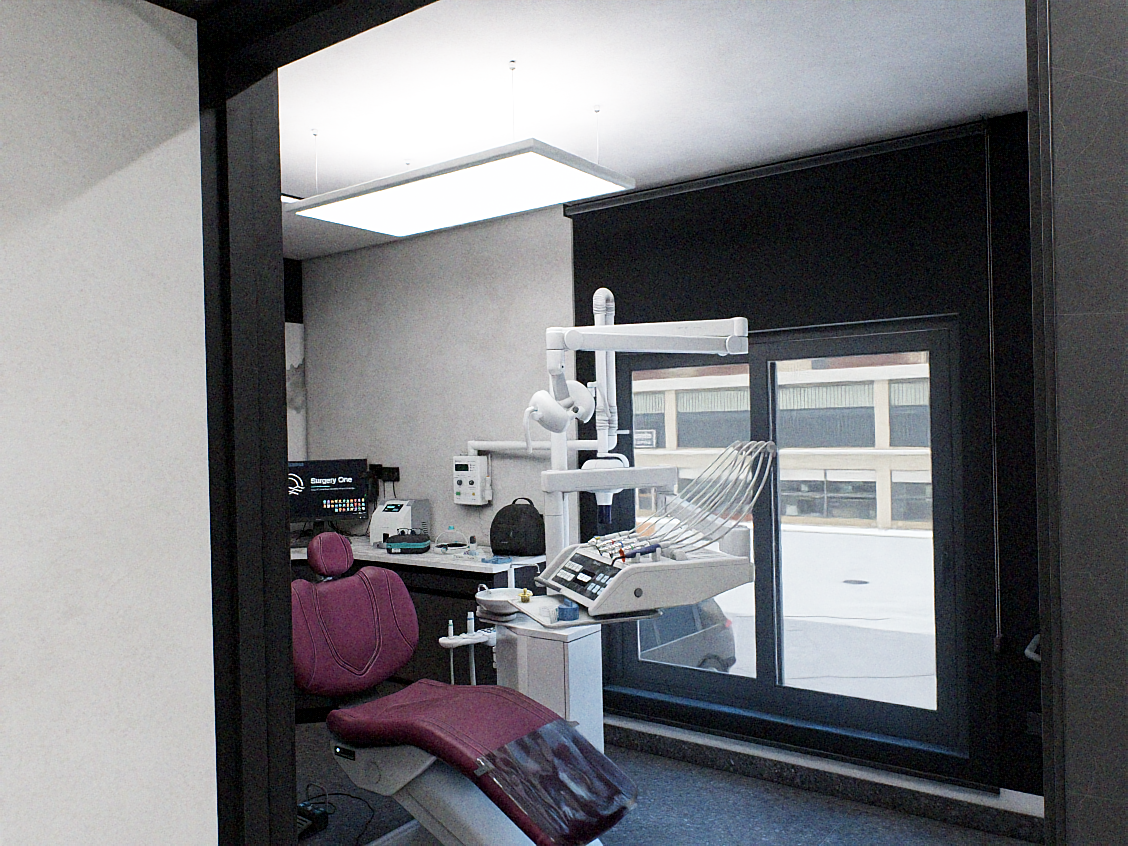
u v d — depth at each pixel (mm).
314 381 5740
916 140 3443
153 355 885
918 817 3523
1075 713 460
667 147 3605
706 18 2460
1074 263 456
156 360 887
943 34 2601
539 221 4627
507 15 2412
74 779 818
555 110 3149
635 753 4280
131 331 868
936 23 2527
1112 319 447
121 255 861
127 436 863
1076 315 456
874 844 3309
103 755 839
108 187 852
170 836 890
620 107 3136
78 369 827
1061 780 474
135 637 865
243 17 933
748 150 3672
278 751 1056
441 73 2796
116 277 857
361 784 3070
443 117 3192
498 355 4809
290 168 3765
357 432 5500
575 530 4523
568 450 4541
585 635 3329
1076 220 456
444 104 3064
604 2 2352
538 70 2791
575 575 2683
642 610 2426
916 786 3545
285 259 5697
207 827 922
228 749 1001
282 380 1077
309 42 996
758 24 2505
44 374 804
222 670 997
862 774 3673
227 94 1002
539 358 4642
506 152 2672
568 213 4445
